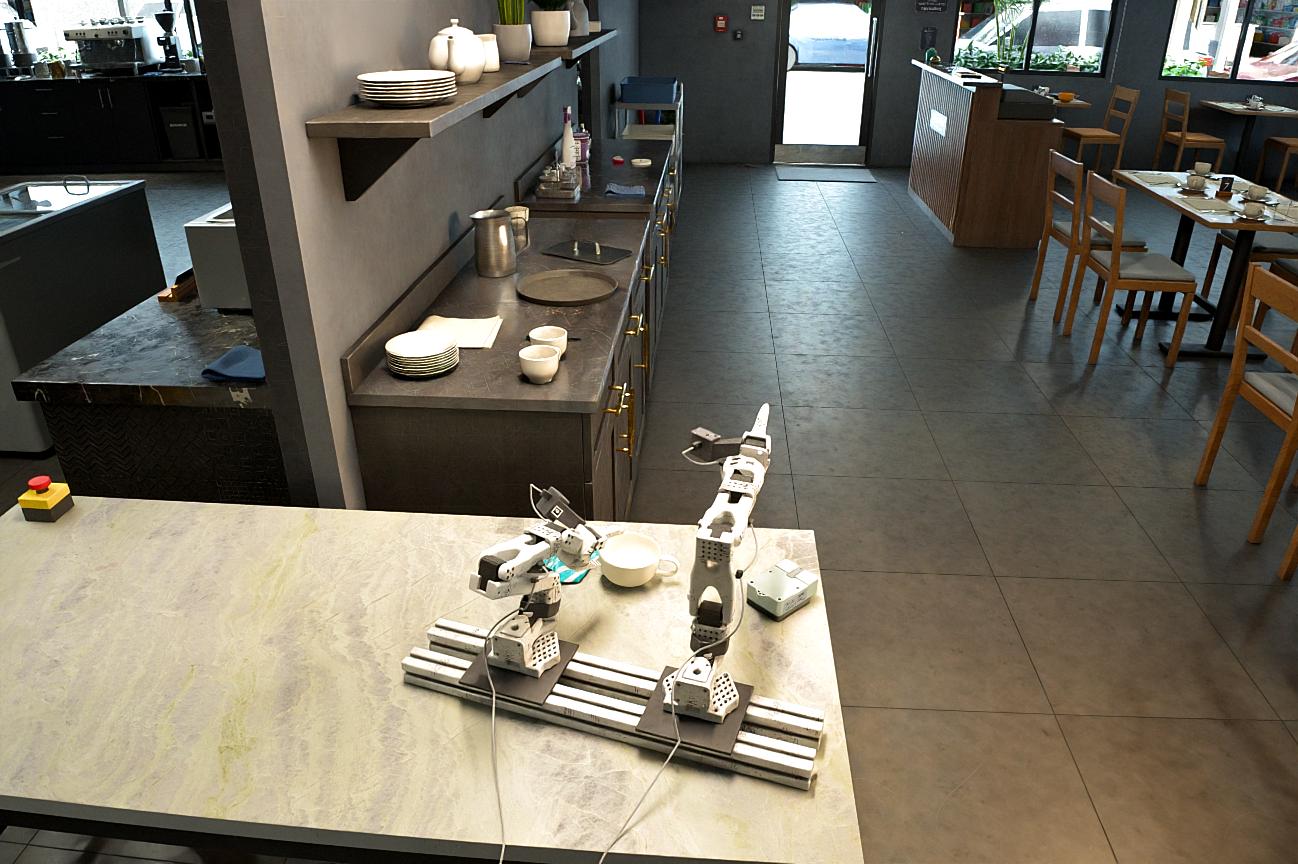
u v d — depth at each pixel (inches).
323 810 45.40
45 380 76.13
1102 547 115.25
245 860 73.81
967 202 238.37
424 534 68.24
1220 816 77.27
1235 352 120.25
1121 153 312.83
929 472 132.91
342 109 69.86
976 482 130.27
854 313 194.90
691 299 202.89
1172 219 275.59
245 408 76.84
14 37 333.40
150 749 48.79
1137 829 76.36
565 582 62.93
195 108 331.25
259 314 67.02
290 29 60.99
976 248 242.20
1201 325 189.91
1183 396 157.14
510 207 121.40
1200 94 323.10
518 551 50.50
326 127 64.05
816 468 134.02
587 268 104.44
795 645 56.99
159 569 63.95
